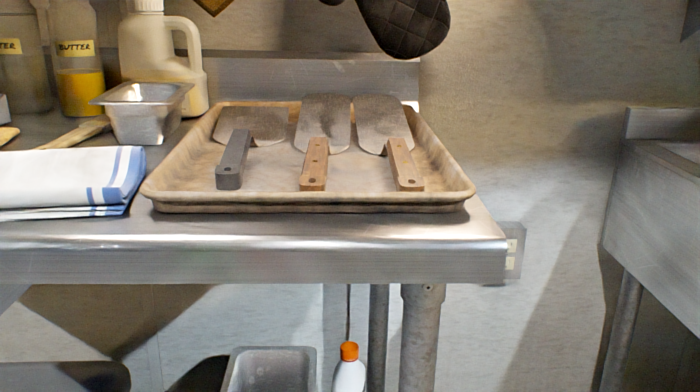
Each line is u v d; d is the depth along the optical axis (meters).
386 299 1.126
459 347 1.293
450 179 0.635
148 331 1.239
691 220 0.889
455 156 1.134
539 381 1.337
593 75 1.090
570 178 1.162
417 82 1.037
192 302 1.221
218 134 0.803
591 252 1.224
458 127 1.113
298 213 0.563
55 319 1.220
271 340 1.264
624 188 1.091
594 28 1.059
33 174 0.603
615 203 1.125
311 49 1.049
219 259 0.508
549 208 1.183
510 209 1.180
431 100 1.092
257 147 0.776
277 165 0.701
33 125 0.873
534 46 1.065
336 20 1.033
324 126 0.817
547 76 1.086
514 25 1.050
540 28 1.054
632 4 1.047
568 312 1.274
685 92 1.110
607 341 1.306
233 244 0.506
